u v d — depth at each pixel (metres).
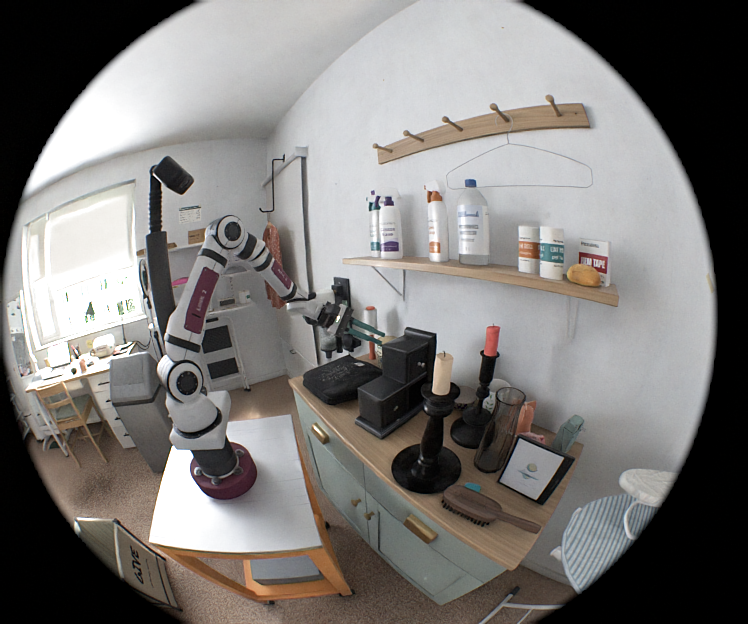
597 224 0.353
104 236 1.293
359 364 0.910
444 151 0.644
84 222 1.105
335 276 1.356
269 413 1.965
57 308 1.084
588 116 0.248
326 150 1.167
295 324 1.949
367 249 1.083
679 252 0.167
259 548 0.296
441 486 0.437
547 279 0.376
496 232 0.596
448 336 0.823
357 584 0.622
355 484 0.682
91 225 1.168
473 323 0.730
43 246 0.792
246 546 0.294
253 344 2.372
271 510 0.396
